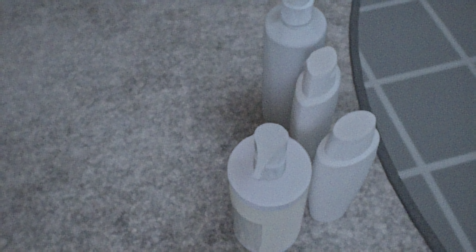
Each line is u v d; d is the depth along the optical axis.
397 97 0.616
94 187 0.559
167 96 0.634
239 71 0.656
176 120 0.611
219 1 0.739
